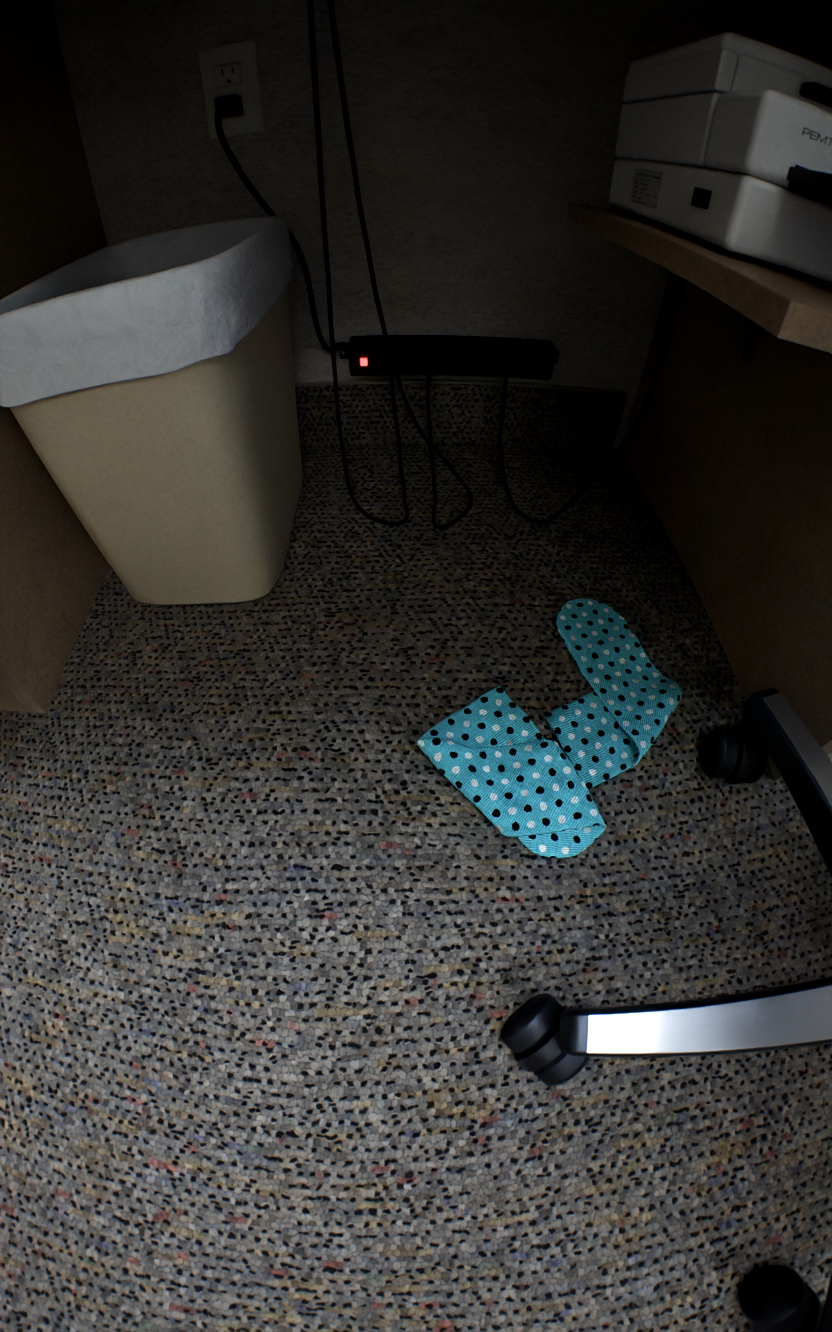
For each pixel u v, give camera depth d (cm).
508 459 75.8
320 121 40.9
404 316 62.3
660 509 66.4
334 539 63.9
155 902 36.4
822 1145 20.7
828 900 33.7
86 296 25.8
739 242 19.4
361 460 75.6
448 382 69.7
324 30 32.1
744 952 32.2
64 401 32.6
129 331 28.1
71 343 28.1
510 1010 31.5
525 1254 19.4
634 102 23.8
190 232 46.6
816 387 33.3
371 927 35.9
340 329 63.7
